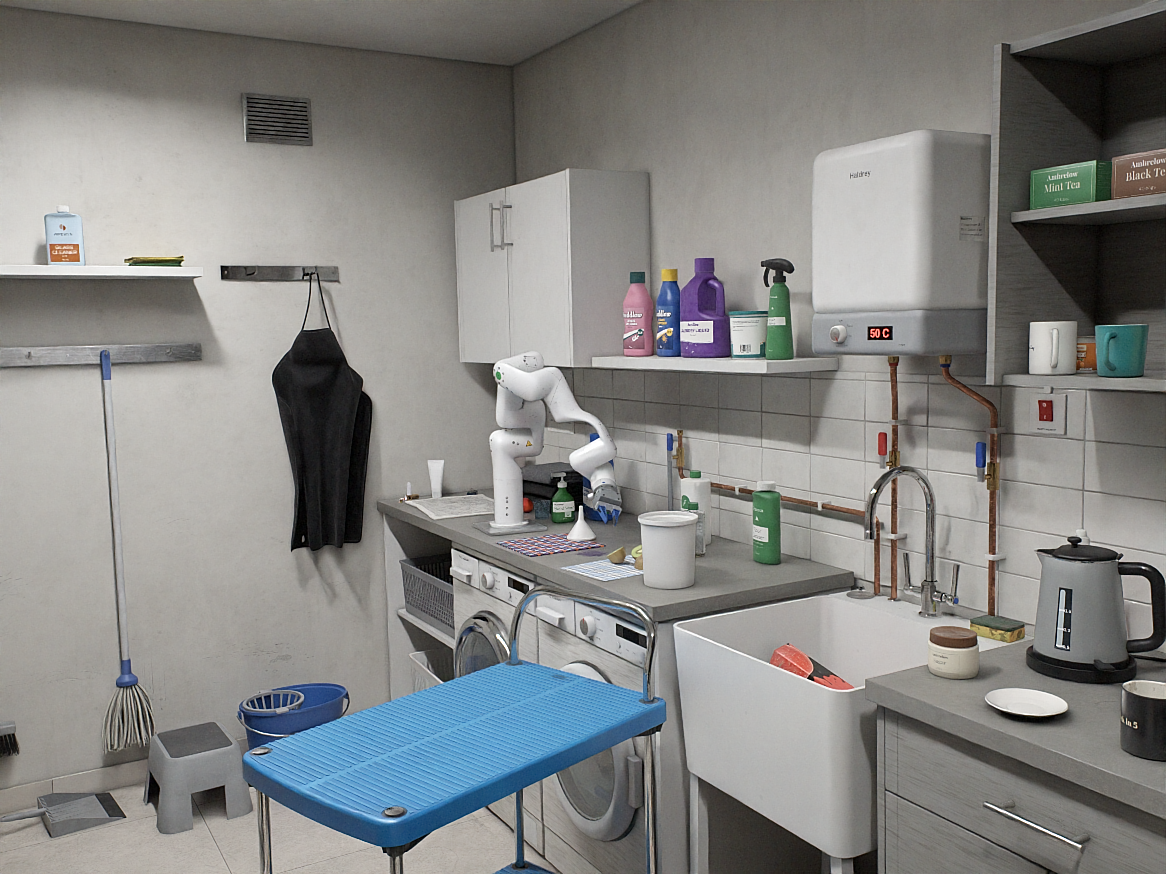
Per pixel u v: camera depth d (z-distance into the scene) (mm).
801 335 2920
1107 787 1552
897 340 2244
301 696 3820
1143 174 1822
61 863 3226
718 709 2345
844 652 2662
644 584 2698
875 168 2260
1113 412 2144
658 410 3539
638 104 3526
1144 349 1851
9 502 3519
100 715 3705
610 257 3451
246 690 3944
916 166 2171
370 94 4005
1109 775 1548
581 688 2484
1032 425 2298
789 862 2766
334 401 3962
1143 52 2005
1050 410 2252
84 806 3596
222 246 3784
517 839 2718
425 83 4107
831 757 2043
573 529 3263
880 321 2282
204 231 3751
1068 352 1969
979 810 1779
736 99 3091
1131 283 2091
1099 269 2146
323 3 3421
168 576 3779
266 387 3895
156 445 3726
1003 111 1982
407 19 3611
